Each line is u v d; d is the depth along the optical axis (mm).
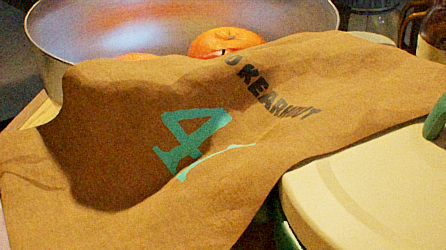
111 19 637
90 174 447
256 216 372
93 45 626
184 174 410
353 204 320
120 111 438
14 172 456
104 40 634
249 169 370
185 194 390
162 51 654
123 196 438
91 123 444
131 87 440
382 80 424
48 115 583
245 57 455
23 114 585
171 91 438
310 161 352
